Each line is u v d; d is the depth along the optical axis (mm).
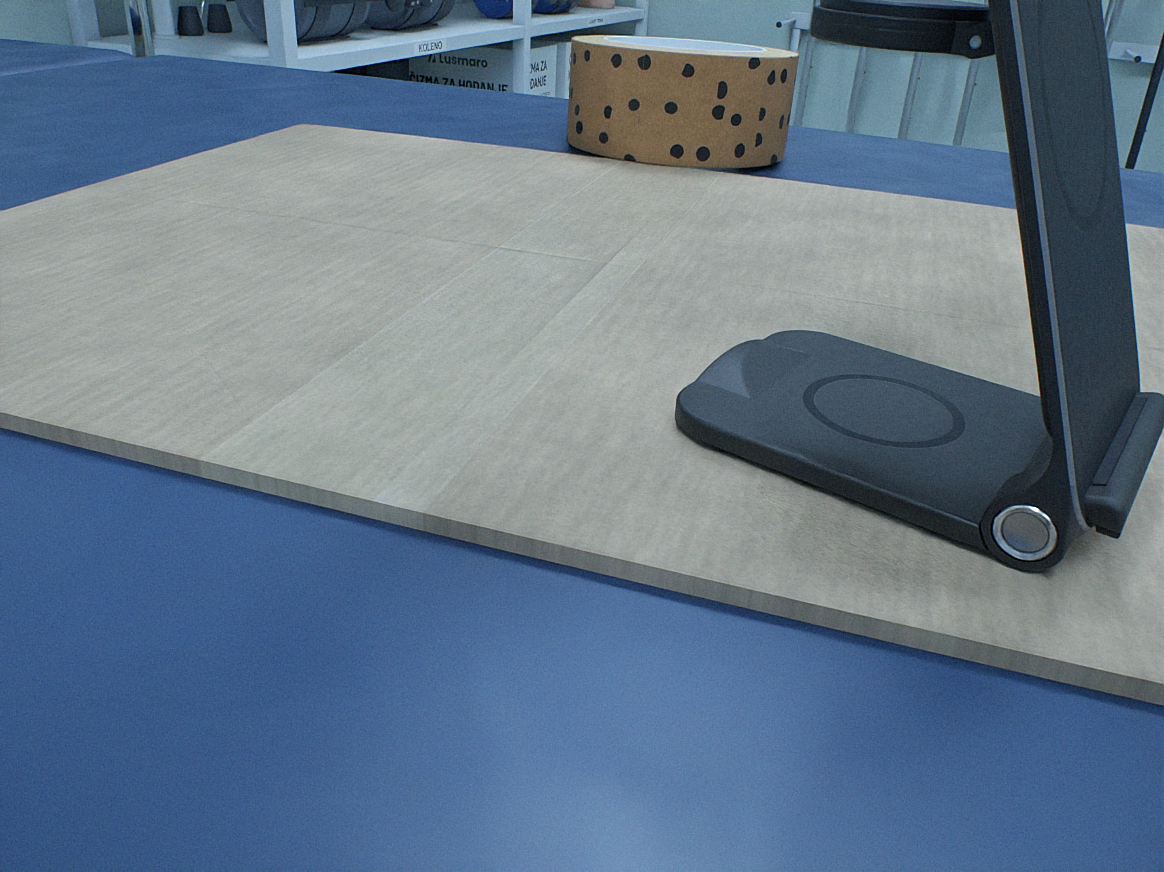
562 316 248
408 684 131
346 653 136
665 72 400
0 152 404
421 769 118
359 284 263
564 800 115
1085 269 153
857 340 244
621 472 178
